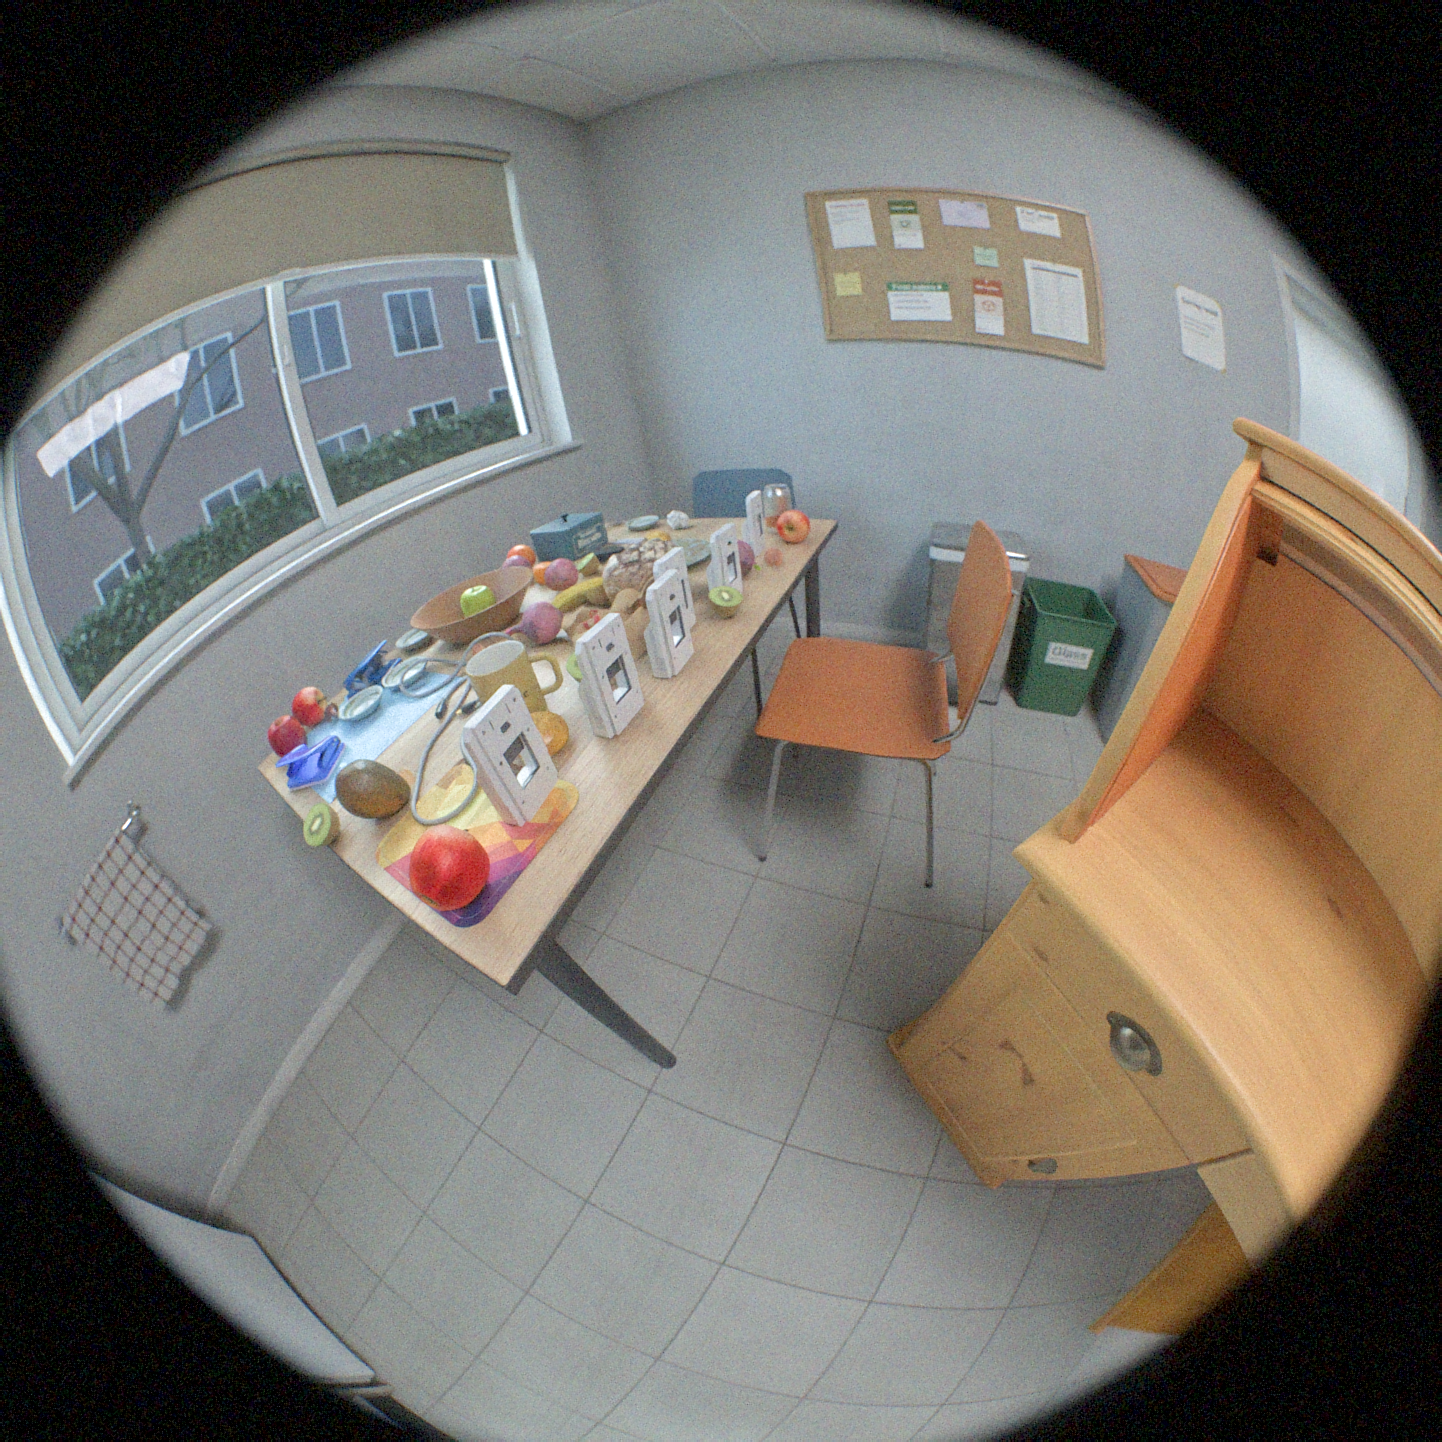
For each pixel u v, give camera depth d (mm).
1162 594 929
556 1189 628
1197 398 717
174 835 537
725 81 456
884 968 957
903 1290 378
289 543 803
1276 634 266
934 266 909
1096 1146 260
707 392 1567
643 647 690
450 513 1117
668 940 1096
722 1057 856
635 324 1439
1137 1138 203
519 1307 372
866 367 1283
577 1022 943
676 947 1079
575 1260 494
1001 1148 450
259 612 695
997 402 1166
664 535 1078
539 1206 592
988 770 1355
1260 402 523
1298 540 185
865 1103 729
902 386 1280
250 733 721
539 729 522
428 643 882
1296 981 135
